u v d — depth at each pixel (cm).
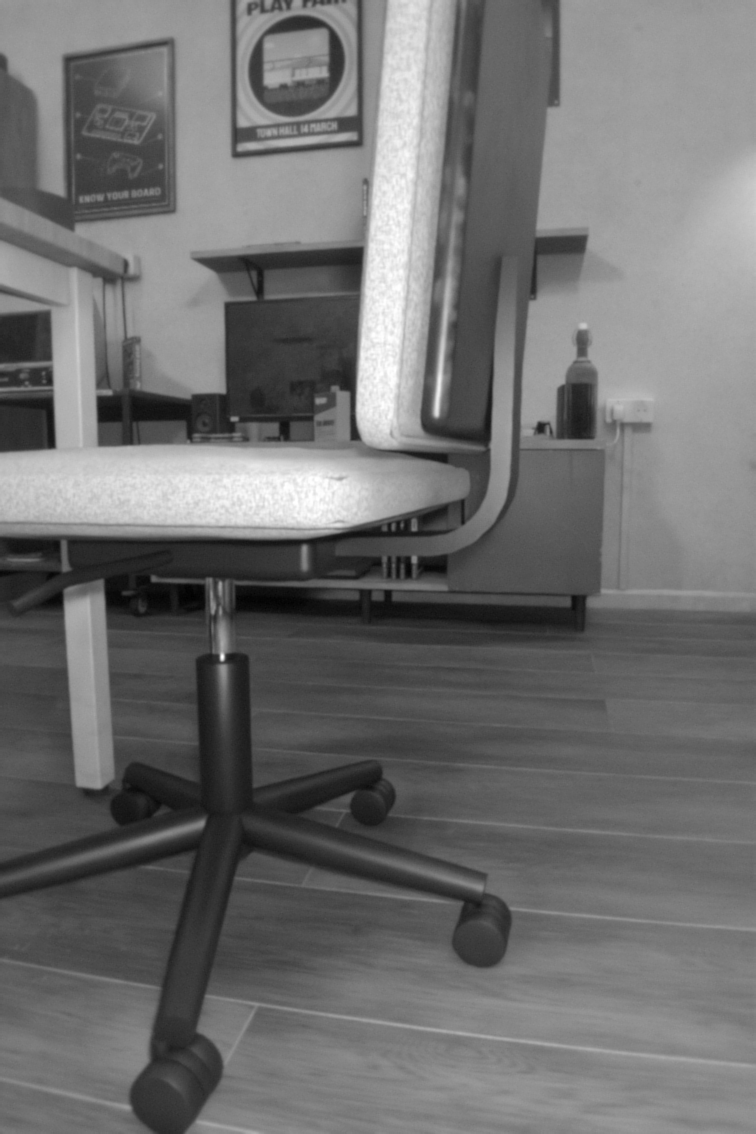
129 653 189.3
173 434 272.4
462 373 50.0
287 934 75.2
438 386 46.9
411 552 65.6
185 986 54.7
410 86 43.7
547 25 230.5
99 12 258.9
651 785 110.2
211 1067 53.2
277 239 256.2
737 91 222.2
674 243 231.5
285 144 251.5
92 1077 56.2
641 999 65.0
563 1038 60.6
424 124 44.9
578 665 177.2
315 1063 58.2
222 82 253.3
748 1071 56.3
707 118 224.9
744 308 229.7
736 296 229.8
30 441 274.0
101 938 74.0
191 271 263.7
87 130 264.8
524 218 70.9
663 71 225.7
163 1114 50.6
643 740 128.4
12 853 90.4
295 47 246.8
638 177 231.1
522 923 76.9
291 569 62.8
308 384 242.4
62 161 268.4
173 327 267.5
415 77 43.6
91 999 65.1
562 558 204.9
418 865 71.6
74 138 266.2
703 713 142.0
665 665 176.5
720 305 231.0
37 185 271.5
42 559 245.5
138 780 93.4
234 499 47.6
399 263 45.2
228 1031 61.6
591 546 202.9
